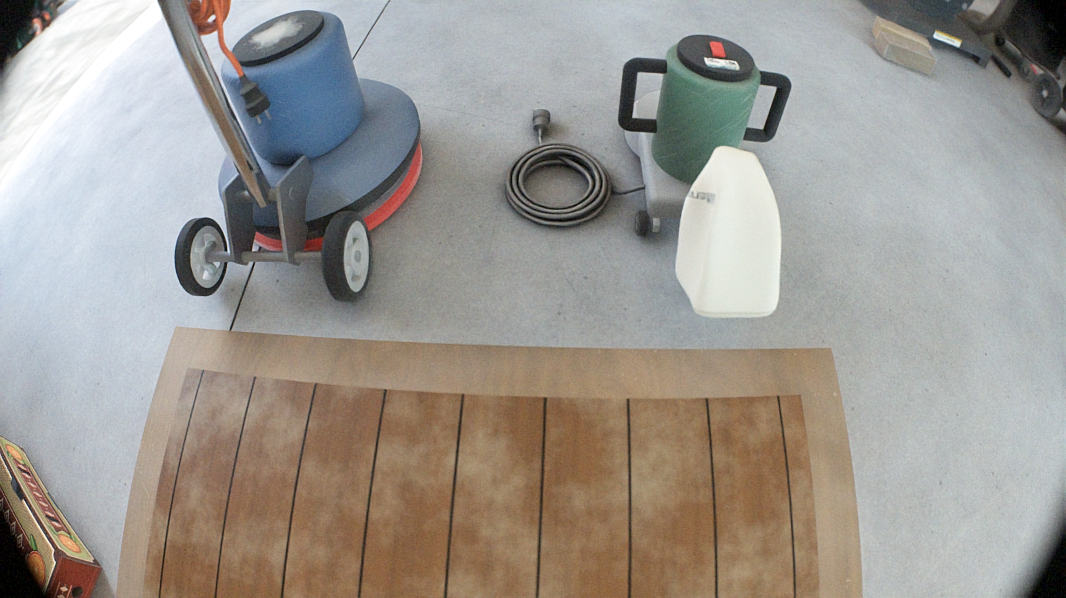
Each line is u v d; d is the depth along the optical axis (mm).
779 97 723
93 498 592
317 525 593
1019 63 1545
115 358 749
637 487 624
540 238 875
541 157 947
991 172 1013
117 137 1164
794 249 857
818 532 569
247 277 846
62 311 810
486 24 1307
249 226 780
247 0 1633
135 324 791
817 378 707
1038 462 579
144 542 550
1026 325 744
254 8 1563
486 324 786
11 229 989
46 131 1300
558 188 939
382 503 614
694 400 687
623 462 643
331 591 543
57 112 1375
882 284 812
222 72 679
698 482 623
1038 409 637
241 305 812
